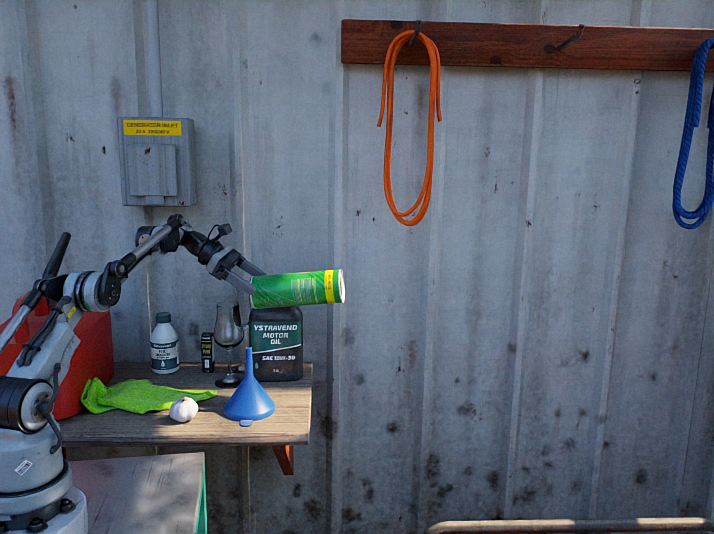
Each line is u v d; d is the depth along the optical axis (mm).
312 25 1355
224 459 1555
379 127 1406
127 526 876
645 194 1468
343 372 1518
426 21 1318
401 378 1533
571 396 1565
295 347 1334
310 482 1579
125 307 1463
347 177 1425
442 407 1554
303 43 1361
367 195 1436
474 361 1533
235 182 1399
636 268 1504
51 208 1407
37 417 785
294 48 1363
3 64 1341
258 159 1408
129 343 1481
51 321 869
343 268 1460
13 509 771
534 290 1503
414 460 1579
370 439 1563
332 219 1432
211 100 1377
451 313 1505
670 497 1626
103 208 1414
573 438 1589
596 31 1337
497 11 1367
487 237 1471
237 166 1392
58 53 1341
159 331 1369
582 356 1544
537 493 1617
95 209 1413
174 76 1363
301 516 1597
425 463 1565
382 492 1595
